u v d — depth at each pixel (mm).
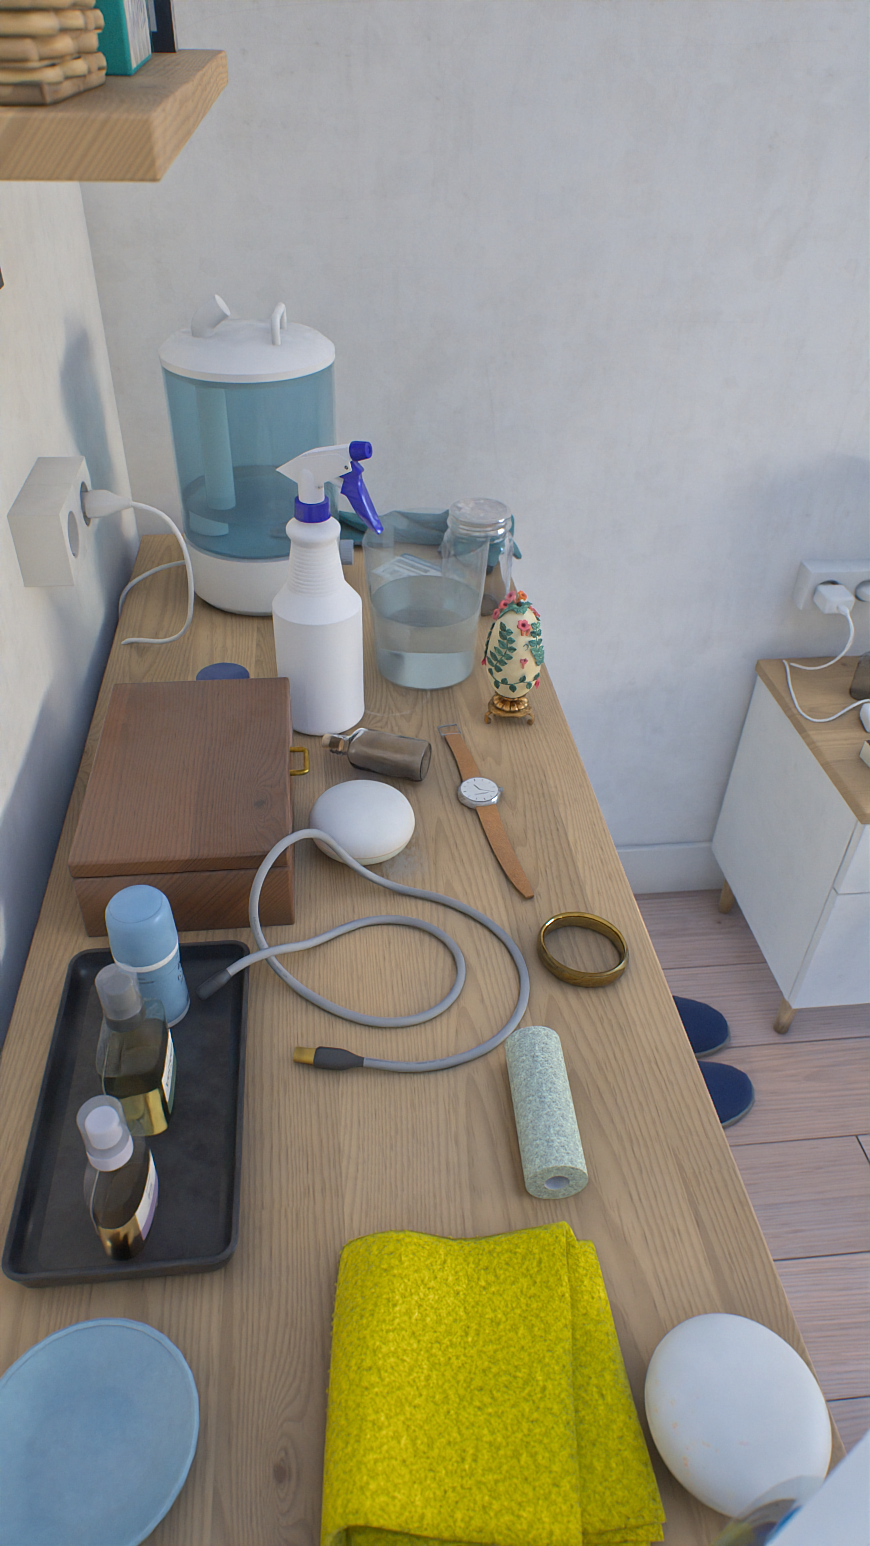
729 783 1780
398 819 813
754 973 1809
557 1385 501
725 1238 586
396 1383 489
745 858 1727
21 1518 462
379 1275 527
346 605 905
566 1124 603
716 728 1739
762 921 1670
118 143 370
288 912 766
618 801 1823
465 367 1313
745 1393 477
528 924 781
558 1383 501
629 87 1138
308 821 873
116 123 366
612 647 1612
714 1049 1655
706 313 1302
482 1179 612
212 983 699
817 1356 1297
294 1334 539
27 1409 497
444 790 911
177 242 1188
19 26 364
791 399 1386
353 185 1170
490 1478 468
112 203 1156
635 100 1147
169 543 1306
